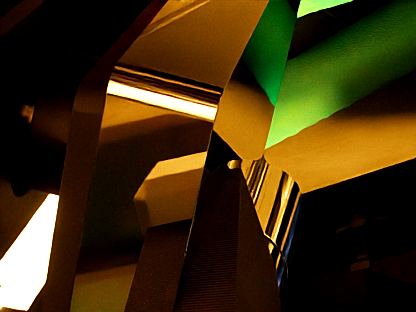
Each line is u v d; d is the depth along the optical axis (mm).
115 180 82
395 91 448
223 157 96
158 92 79
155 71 80
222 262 92
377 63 370
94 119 83
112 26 131
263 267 106
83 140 84
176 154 80
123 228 83
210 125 79
